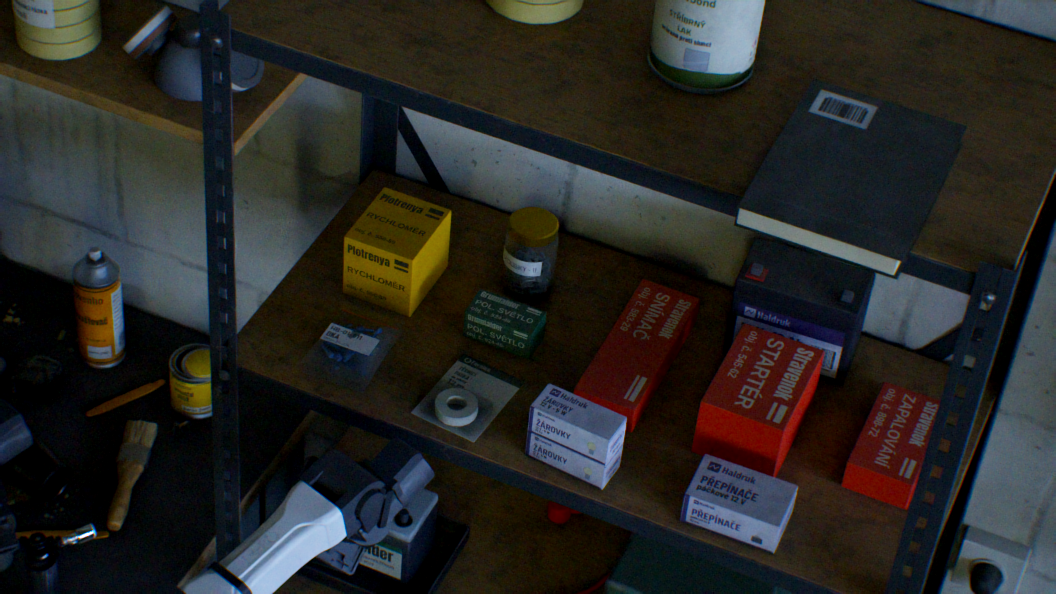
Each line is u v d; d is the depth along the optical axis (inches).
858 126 82.26
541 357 100.25
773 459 94.36
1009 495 105.71
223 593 86.46
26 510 112.85
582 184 105.29
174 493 114.45
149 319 124.47
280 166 113.47
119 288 118.37
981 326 78.71
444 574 111.88
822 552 92.29
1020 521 106.44
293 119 110.98
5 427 101.58
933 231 79.28
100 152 118.81
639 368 97.97
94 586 109.32
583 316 102.59
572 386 98.93
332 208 113.71
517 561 113.54
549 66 85.45
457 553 112.98
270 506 126.26
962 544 107.43
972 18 90.52
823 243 77.59
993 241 79.08
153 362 121.82
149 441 116.10
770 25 88.68
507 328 99.39
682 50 83.75
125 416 118.48
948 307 100.30
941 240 78.92
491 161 106.91
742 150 82.18
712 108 84.08
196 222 118.93
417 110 84.24
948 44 88.52
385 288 101.19
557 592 112.12
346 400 97.25
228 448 102.19
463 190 108.91
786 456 96.48
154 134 116.09
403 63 84.93
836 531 93.26
